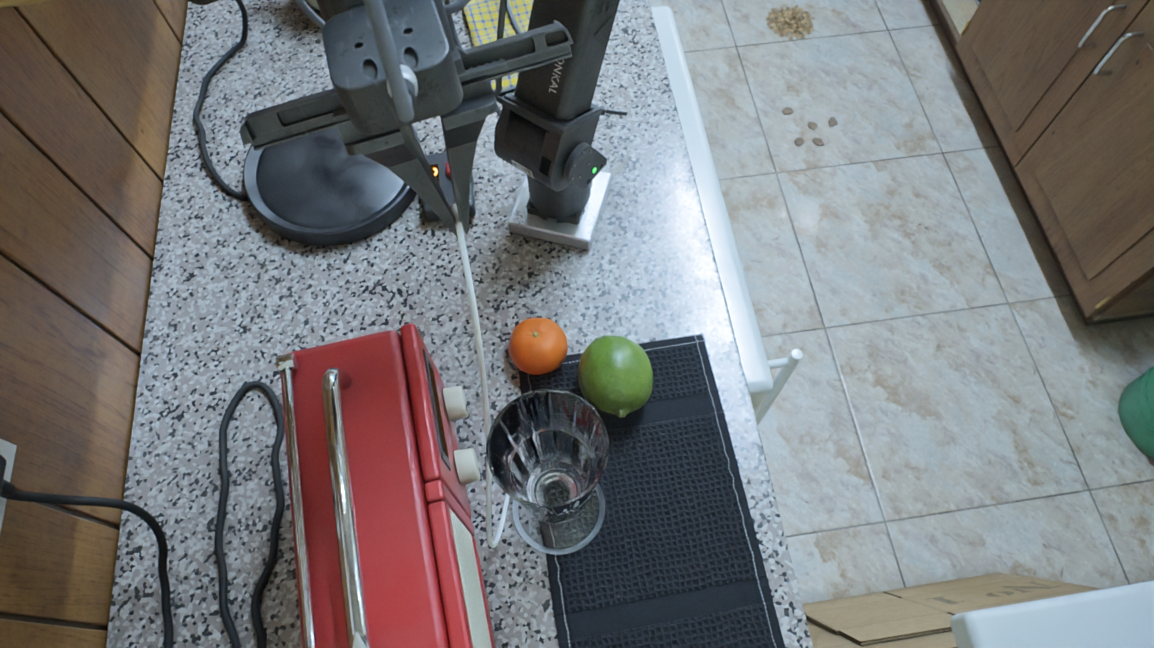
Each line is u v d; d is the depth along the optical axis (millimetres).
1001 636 468
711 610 587
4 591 487
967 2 1967
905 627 1118
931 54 2021
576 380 673
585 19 537
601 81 830
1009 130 1744
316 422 503
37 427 541
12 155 551
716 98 1960
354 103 285
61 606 540
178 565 608
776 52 2029
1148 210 1371
